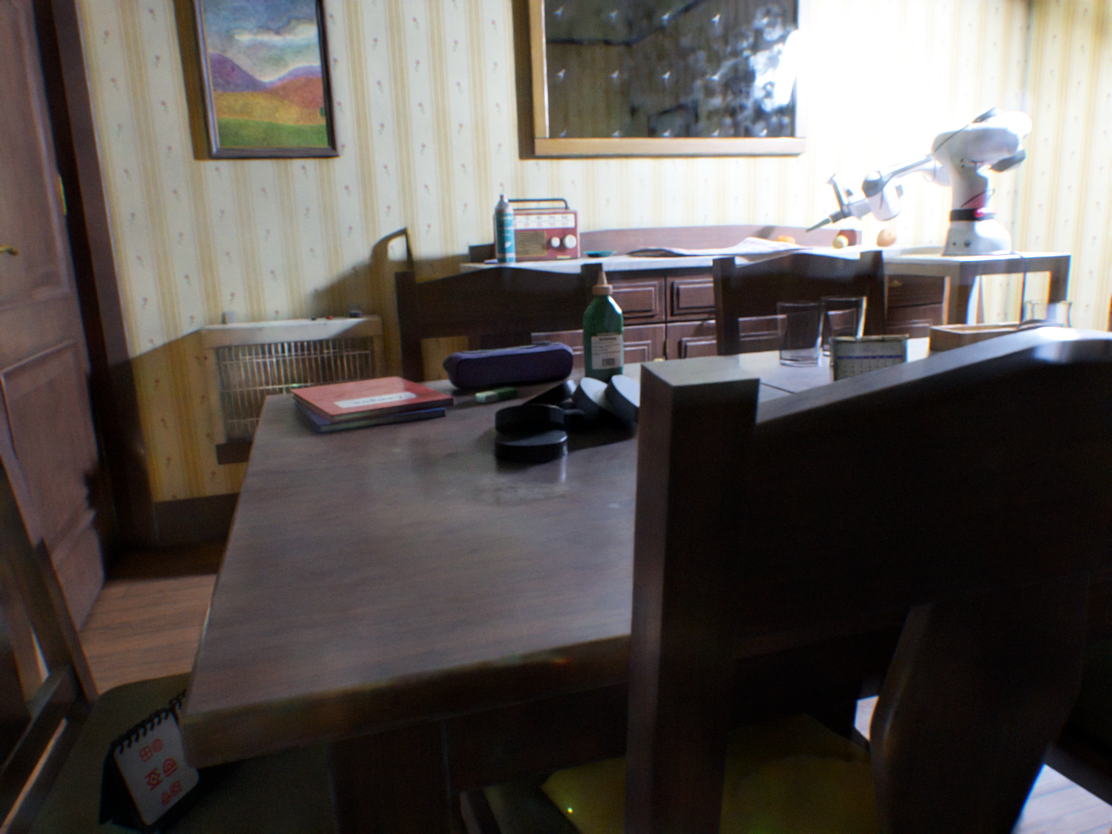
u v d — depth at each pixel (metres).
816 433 0.305
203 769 0.765
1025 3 3.284
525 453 0.798
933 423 0.320
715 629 0.319
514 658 0.432
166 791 0.723
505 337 1.419
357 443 0.906
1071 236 3.218
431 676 0.419
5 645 2.066
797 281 1.555
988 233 2.353
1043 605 0.384
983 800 0.422
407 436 0.929
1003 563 0.358
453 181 2.761
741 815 0.611
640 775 0.352
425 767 0.493
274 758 0.814
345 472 0.792
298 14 2.509
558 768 0.528
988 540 0.350
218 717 0.390
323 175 2.636
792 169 3.127
